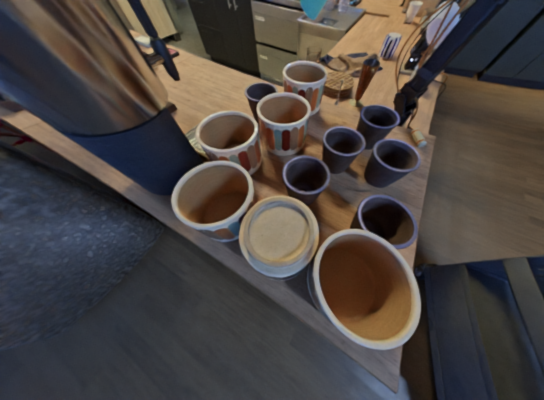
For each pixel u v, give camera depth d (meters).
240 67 2.665
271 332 1.034
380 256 0.306
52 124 0.279
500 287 0.869
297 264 0.270
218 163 0.363
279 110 0.548
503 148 1.867
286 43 1.903
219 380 0.935
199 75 0.800
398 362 0.301
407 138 0.599
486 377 0.702
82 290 0.967
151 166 0.371
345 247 0.370
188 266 1.218
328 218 0.437
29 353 1.007
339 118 0.655
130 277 1.182
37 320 0.877
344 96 0.814
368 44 1.129
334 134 0.486
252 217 0.301
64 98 0.244
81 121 0.270
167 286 1.154
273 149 0.517
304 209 0.306
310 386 0.926
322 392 0.917
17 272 0.735
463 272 0.883
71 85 0.237
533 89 2.423
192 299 1.116
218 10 2.158
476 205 1.509
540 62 2.238
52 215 0.750
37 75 0.222
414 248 0.402
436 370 0.872
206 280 1.173
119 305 1.103
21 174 0.656
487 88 2.466
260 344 1.006
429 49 0.488
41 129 0.584
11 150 0.723
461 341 0.807
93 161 0.522
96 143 0.303
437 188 1.597
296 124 0.436
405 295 0.258
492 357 0.739
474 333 0.769
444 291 0.948
